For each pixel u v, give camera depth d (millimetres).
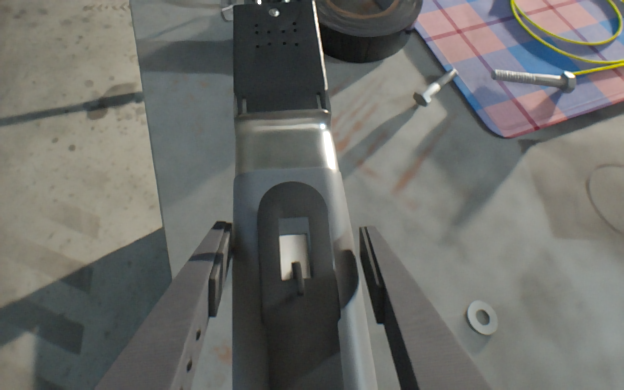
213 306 123
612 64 527
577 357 347
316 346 124
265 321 128
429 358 94
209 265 128
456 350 96
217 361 337
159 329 102
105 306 1054
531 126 470
